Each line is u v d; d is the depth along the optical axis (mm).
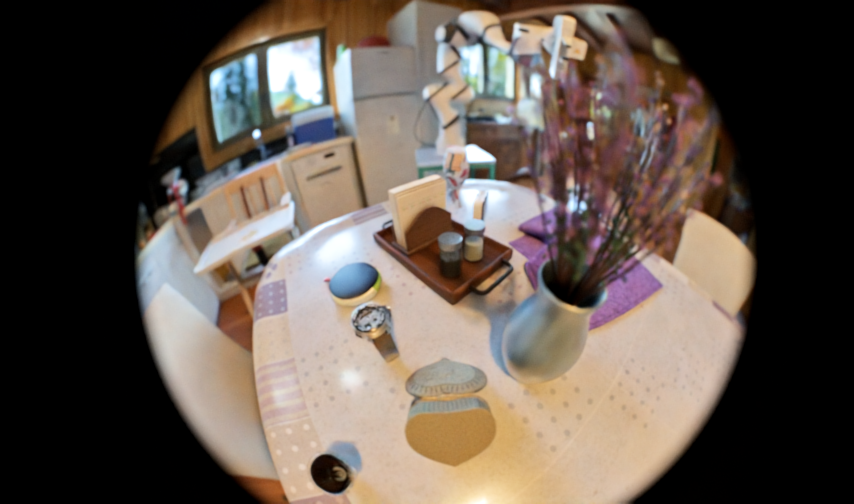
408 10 992
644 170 109
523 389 220
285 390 201
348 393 218
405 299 348
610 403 178
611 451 125
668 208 2056
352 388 224
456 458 140
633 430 135
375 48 1028
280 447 130
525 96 2596
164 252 528
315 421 179
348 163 1454
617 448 125
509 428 183
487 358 260
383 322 232
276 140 1372
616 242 102
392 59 1148
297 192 1310
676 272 331
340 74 1225
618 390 188
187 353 204
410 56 1199
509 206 609
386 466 148
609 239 125
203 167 964
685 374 158
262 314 294
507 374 239
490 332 293
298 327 294
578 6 827
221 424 177
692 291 280
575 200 96
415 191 384
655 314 269
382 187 1703
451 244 328
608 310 293
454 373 213
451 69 773
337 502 97
